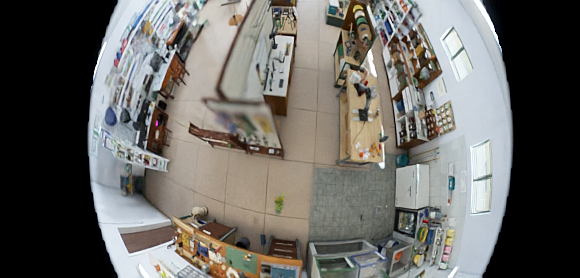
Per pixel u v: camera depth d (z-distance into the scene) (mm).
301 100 3162
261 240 2404
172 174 2506
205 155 2724
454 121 1443
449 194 1375
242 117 1258
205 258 1495
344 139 2832
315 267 1658
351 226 2641
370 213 2720
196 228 1691
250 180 2713
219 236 1820
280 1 3775
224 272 1491
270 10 1933
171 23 2688
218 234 1872
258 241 2452
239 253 1607
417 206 1967
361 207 2742
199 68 3207
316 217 2650
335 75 3392
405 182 2494
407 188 2389
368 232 2621
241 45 1201
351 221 2666
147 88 2303
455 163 1371
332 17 3575
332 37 3715
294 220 2612
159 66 2376
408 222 2356
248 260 1597
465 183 1001
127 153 1128
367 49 2165
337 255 1951
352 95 2318
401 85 2876
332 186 2806
